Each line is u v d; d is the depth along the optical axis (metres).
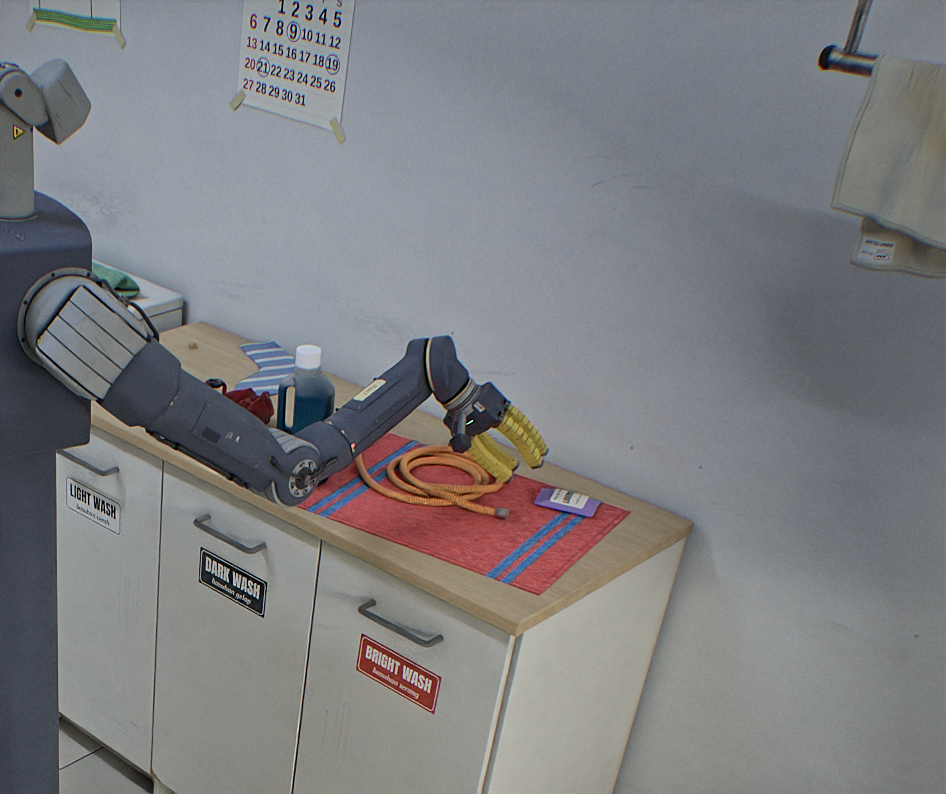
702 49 2.086
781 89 2.027
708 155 2.140
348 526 2.316
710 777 2.571
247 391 2.602
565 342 2.444
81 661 3.032
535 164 2.355
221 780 2.823
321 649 2.454
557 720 2.380
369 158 2.596
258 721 2.662
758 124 2.069
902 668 2.227
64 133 1.844
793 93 2.017
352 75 2.553
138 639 2.846
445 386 2.254
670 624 2.508
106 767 3.170
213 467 2.030
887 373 2.071
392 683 2.356
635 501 2.429
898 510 2.136
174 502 2.594
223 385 2.664
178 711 2.840
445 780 2.354
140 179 3.054
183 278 3.075
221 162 2.865
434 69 2.426
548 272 2.416
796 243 2.095
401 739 2.394
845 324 2.088
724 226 2.163
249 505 2.447
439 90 2.434
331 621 2.408
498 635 2.147
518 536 2.304
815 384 2.155
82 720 3.122
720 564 2.390
